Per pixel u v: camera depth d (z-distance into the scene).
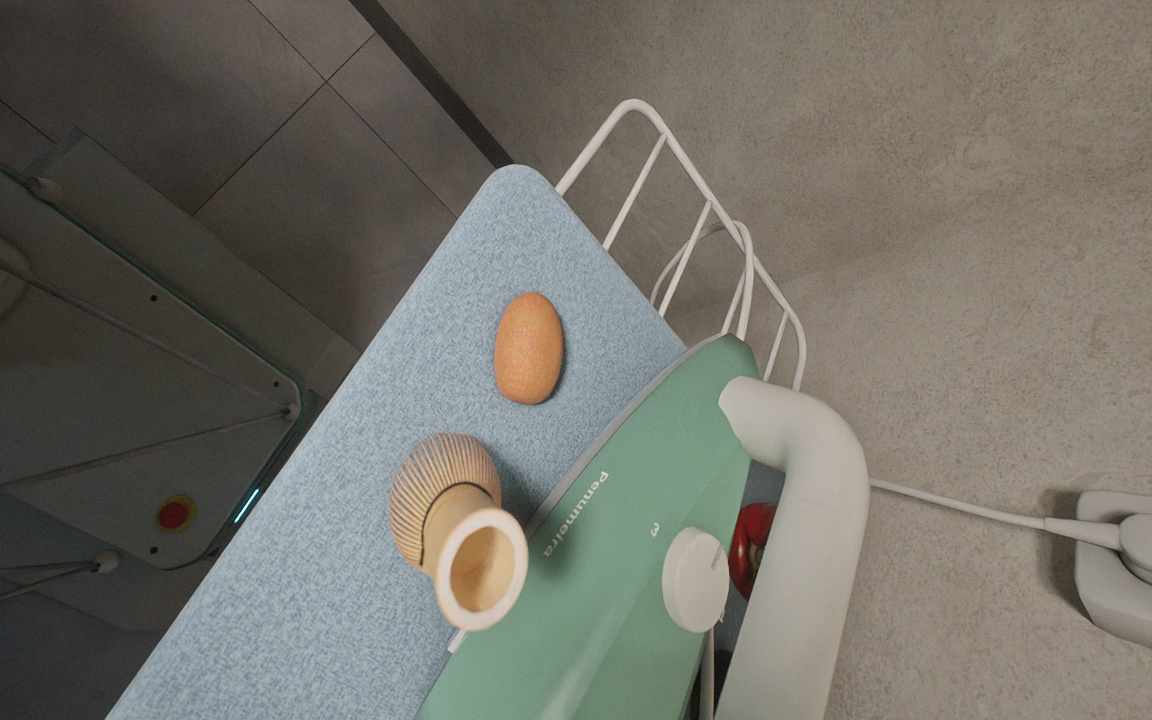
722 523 0.195
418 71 1.026
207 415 0.634
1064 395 0.388
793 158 0.642
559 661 0.156
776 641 0.125
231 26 0.864
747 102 0.621
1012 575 0.354
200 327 0.638
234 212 0.840
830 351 0.646
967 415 0.445
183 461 0.616
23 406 0.542
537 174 0.246
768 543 0.150
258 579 0.164
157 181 0.785
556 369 0.220
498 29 0.799
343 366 0.813
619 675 0.160
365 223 0.963
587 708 0.152
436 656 0.194
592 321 0.255
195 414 0.627
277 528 0.168
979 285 0.509
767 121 0.624
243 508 0.680
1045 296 0.444
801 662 0.121
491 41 0.831
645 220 0.951
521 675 0.157
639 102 0.314
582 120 0.842
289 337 0.746
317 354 0.765
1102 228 0.434
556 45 0.747
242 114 0.861
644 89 0.707
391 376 0.194
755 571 0.262
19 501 0.573
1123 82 0.398
